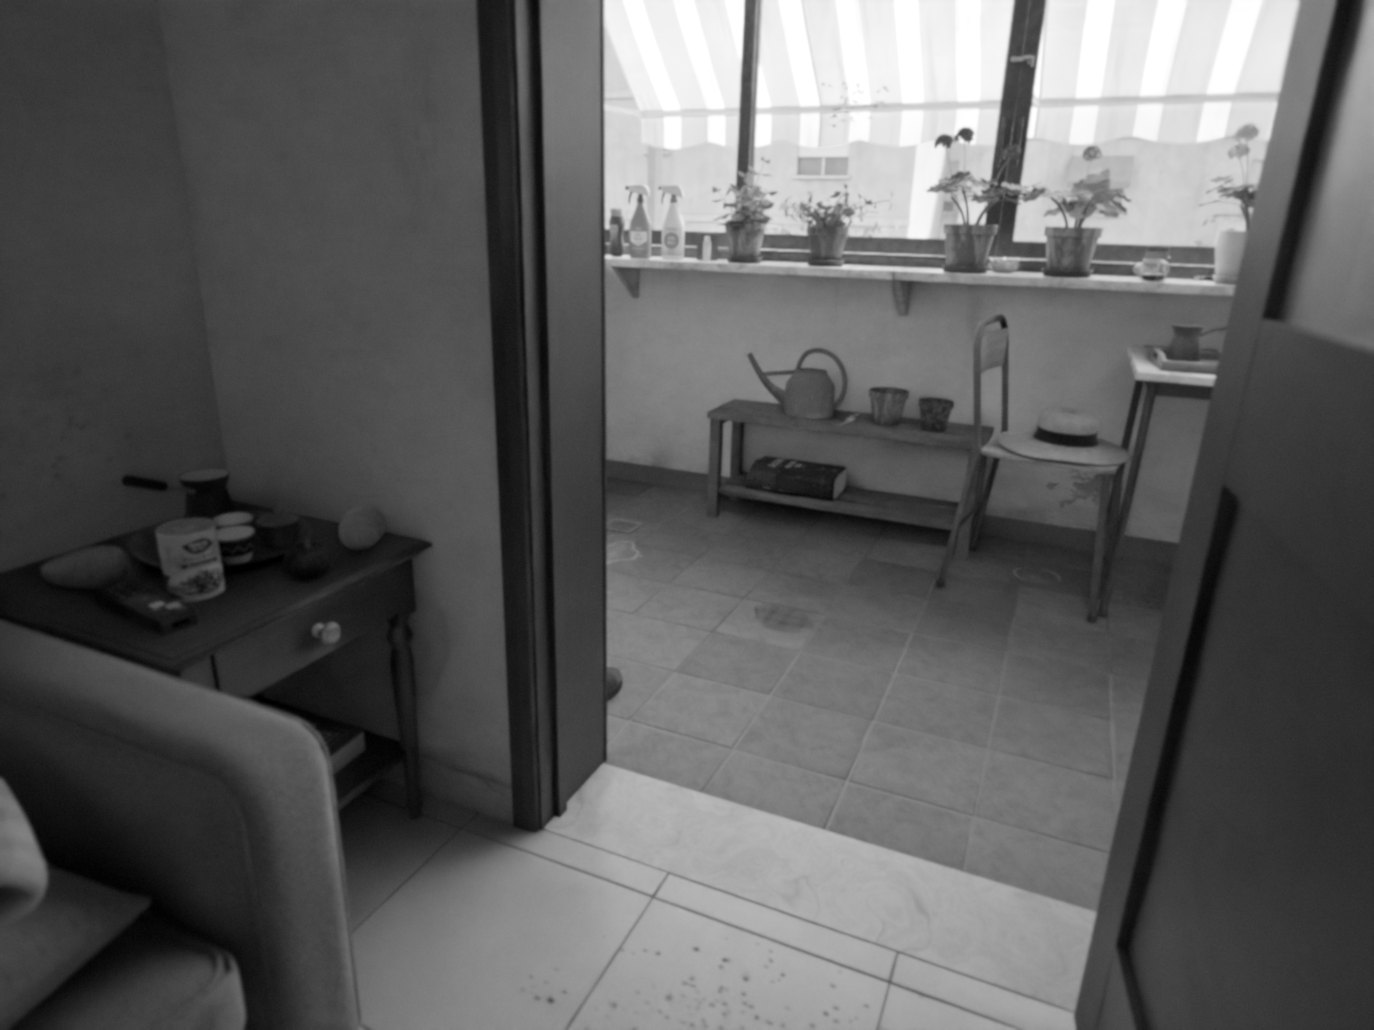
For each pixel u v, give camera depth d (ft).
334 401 5.066
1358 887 1.940
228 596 4.162
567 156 4.485
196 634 3.783
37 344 4.482
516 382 4.452
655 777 5.892
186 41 4.770
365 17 4.260
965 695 7.022
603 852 5.183
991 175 9.681
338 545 4.832
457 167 4.282
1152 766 3.372
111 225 4.730
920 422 10.338
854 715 6.699
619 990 4.259
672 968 4.392
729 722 6.563
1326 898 2.070
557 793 5.410
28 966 2.369
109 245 4.736
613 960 4.431
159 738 2.840
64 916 2.493
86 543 4.869
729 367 11.474
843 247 9.964
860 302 10.531
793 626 8.149
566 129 4.440
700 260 10.768
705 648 7.688
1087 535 10.168
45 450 4.596
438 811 5.504
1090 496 10.065
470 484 4.816
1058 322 9.692
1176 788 3.210
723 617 8.296
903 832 5.422
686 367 11.732
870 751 6.245
